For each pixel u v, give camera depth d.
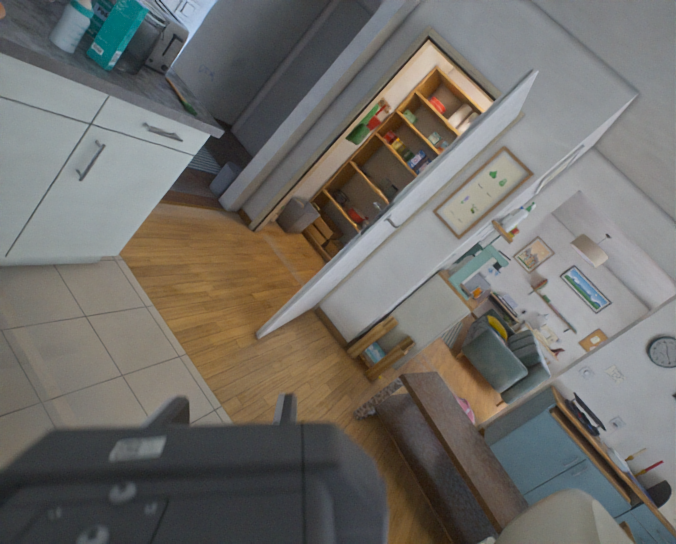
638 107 2.459
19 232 1.374
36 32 1.006
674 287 4.884
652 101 2.293
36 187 1.277
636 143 2.838
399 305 3.356
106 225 1.627
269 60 4.501
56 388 1.366
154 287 2.054
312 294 2.491
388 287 2.961
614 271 7.264
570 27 2.388
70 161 1.283
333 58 4.382
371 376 3.051
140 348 1.731
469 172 2.708
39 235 1.441
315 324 3.057
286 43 4.464
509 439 3.479
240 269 2.808
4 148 1.113
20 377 1.308
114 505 0.097
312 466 0.111
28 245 1.445
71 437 0.122
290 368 2.429
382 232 2.471
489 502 2.106
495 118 1.993
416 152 4.120
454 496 2.464
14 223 1.331
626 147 3.015
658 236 3.390
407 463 2.335
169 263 2.278
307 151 3.155
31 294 1.536
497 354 5.030
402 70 2.881
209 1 1.786
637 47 2.038
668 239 3.365
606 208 3.521
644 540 3.141
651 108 2.355
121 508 0.096
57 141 1.199
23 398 1.273
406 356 3.354
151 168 1.538
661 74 2.048
